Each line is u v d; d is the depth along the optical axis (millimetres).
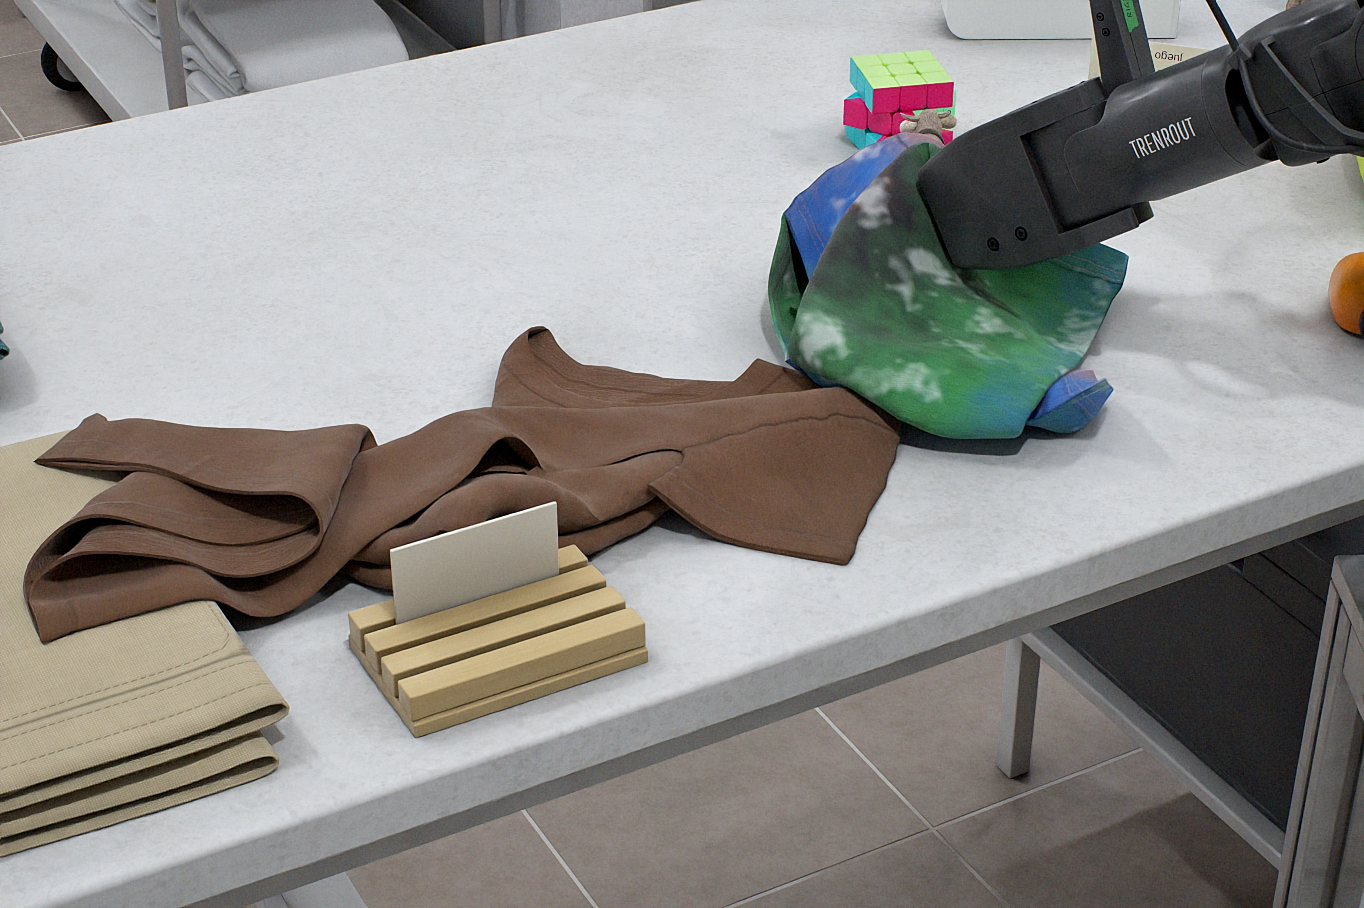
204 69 3263
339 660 1137
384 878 2183
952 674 2440
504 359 1347
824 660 1155
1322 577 1802
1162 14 1775
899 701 2403
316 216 1536
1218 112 1210
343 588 1187
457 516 1146
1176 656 2000
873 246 1347
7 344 1396
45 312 1429
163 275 1469
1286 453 1292
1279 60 1176
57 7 3565
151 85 3316
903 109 1580
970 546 1217
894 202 1364
